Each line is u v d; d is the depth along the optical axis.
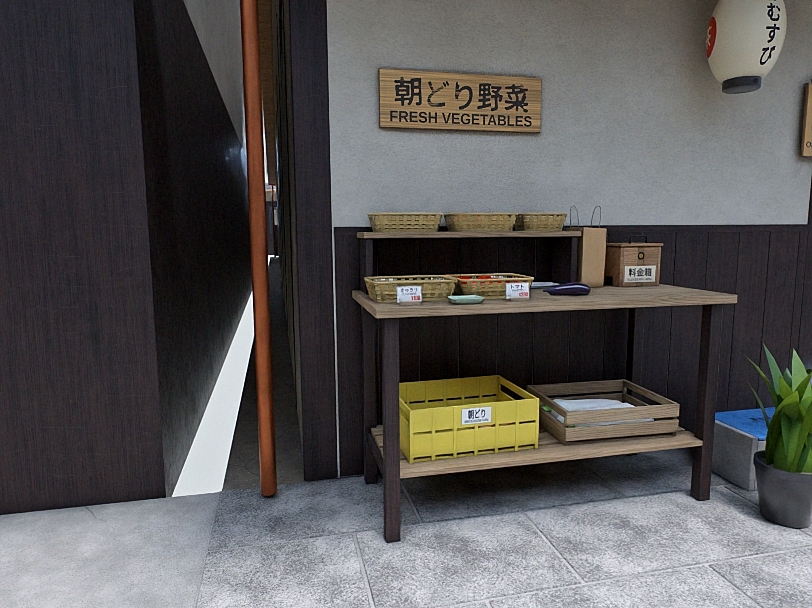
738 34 1.996
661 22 2.188
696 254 2.354
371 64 1.960
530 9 2.064
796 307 2.508
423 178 2.053
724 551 1.625
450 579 1.503
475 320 2.167
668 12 2.190
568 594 1.438
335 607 1.394
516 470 2.179
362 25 1.937
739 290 2.428
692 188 2.314
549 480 2.090
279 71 4.490
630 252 2.062
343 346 2.062
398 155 2.022
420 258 2.086
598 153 2.199
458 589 1.461
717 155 2.321
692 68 2.244
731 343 2.457
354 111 1.967
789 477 1.708
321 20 1.899
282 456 2.440
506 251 2.160
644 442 1.884
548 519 1.811
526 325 2.219
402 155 2.025
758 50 1.989
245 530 1.755
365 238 1.868
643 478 2.103
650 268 2.089
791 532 1.724
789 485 1.716
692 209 2.327
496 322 2.188
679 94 2.246
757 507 1.886
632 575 1.521
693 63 2.242
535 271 2.200
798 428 1.734
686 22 2.213
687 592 1.443
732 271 2.406
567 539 1.693
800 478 1.695
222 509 1.889
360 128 1.980
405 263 2.075
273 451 1.935
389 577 1.513
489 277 1.855
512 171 2.128
